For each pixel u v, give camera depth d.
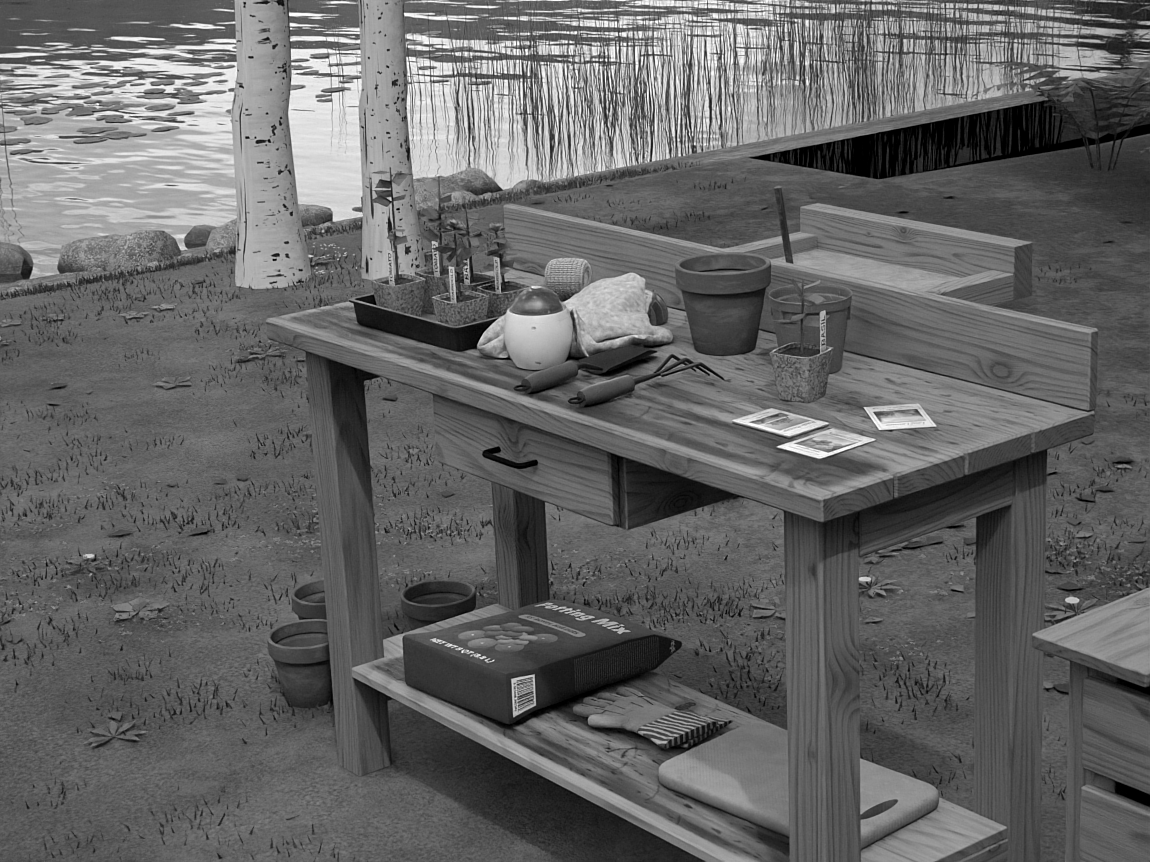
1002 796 3.435
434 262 3.948
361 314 3.930
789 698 3.172
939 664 4.589
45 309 7.883
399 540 5.414
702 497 3.469
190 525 5.614
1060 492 5.570
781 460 3.118
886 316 3.552
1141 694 2.471
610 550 5.313
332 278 8.140
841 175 9.594
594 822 3.988
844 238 7.979
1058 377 3.301
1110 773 2.519
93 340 7.435
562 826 3.979
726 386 3.482
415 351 3.758
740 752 3.662
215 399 6.696
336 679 4.192
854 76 13.613
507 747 3.784
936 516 3.187
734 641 4.751
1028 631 3.369
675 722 3.776
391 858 3.859
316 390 4.022
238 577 5.247
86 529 5.619
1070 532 5.288
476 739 3.851
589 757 3.733
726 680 4.558
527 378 3.478
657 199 9.272
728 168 9.857
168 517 5.680
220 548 5.443
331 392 3.991
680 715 3.801
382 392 6.690
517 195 10.130
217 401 6.674
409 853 3.907
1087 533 5.270
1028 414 3.275
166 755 4.332
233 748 4.349
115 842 3.994
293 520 5.617
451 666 3.928
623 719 3.801
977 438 3.174
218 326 7.543
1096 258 7.937
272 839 3.979
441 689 3.964
